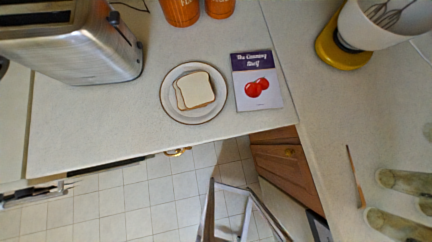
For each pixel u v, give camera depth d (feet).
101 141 1.319
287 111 1.397
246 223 3.400
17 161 1.261
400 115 1.397
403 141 1.340
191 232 3.741
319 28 1.621
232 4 1.525
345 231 1.170
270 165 2.583
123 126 1.352
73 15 0.876
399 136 1.350
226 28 1.612
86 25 0.875
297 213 1.976
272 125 1.365
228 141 4.279
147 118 1.371
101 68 1.161
